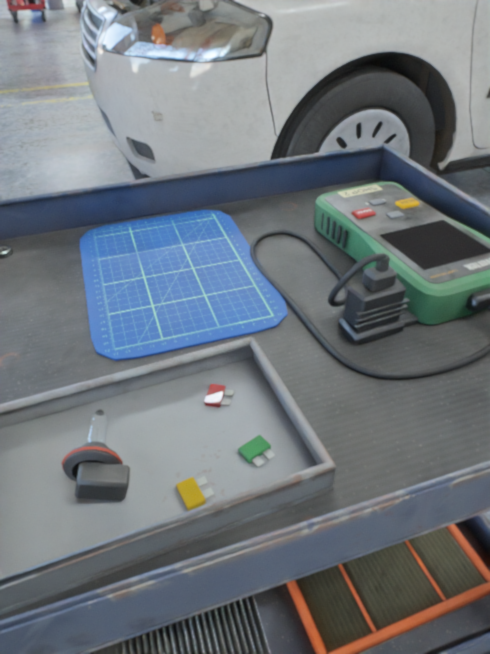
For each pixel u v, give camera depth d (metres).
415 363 0.401
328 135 1.917
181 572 0.234
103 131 3.491
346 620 0.556
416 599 0.572
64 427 0.354
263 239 0.560
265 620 0.582
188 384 0.383
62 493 0.313
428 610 0.549
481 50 1.871
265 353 0.414
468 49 1.852
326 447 0.340
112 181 2.820
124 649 0.541
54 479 0.321
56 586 0.266
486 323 0.438
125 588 0.229
